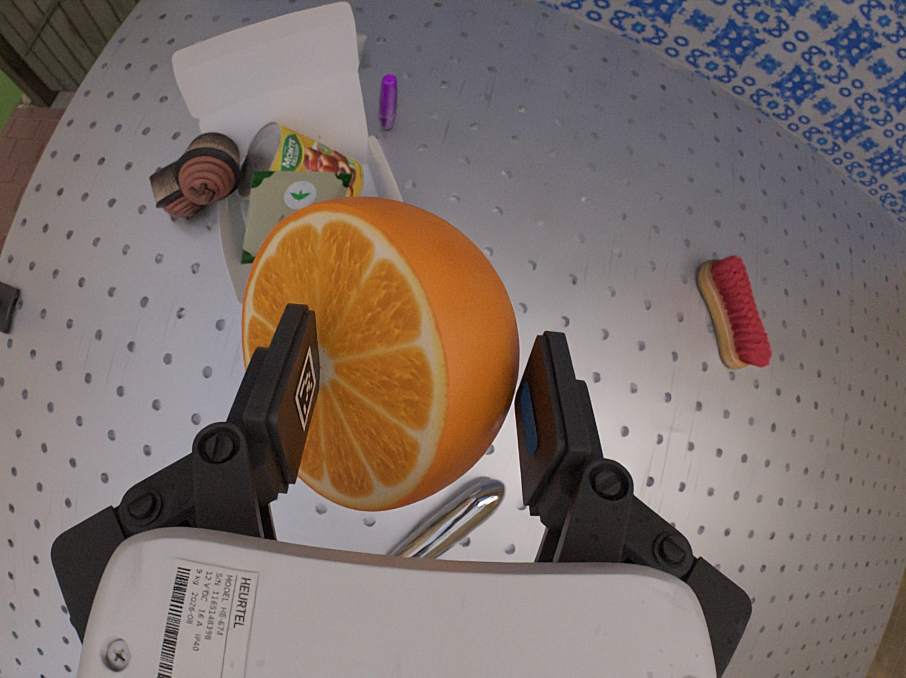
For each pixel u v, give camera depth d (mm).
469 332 110
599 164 537
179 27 471
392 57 511
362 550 439
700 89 593
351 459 131
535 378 120
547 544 102
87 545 67
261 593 53
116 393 413
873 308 616
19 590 348
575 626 55
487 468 470
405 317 111
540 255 507
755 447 529
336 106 399
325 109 397
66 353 406
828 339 579
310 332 115
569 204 522
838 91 479
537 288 502
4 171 1162
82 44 925
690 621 57
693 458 511
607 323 511
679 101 579
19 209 407
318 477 143
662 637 55
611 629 55
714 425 521
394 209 119
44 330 402
